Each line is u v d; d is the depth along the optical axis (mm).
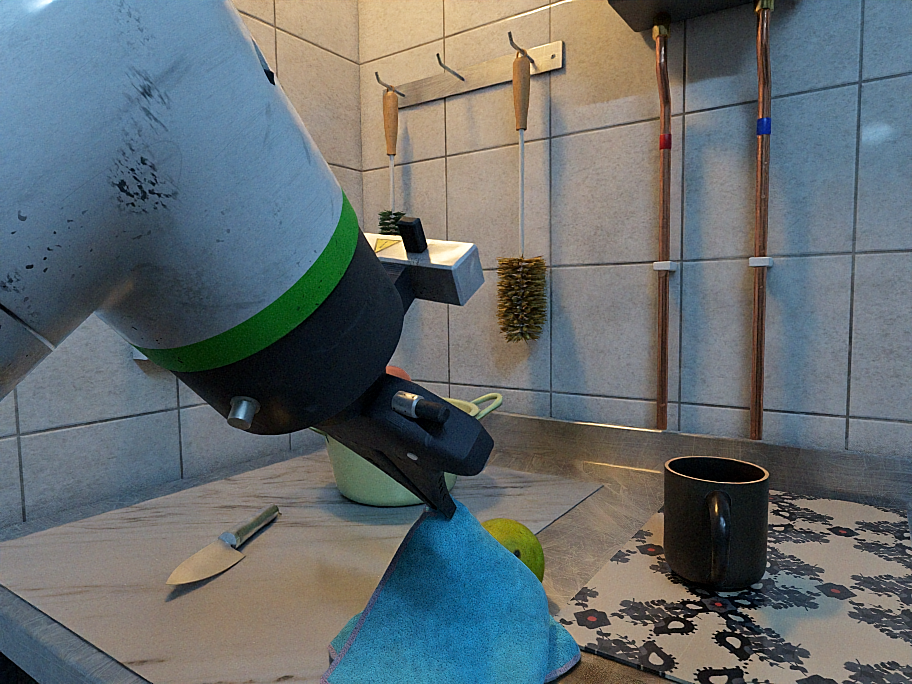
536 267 919
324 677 391
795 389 773
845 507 702
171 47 159
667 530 531
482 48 997
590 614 474
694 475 568
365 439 322
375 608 411
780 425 786
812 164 745
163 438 855
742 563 493
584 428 925
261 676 405
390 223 1072
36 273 150
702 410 840
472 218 1032
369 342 249
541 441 968
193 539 640
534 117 952
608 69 880
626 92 868
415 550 417
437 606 408
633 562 565
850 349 736
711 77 803
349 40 1127
